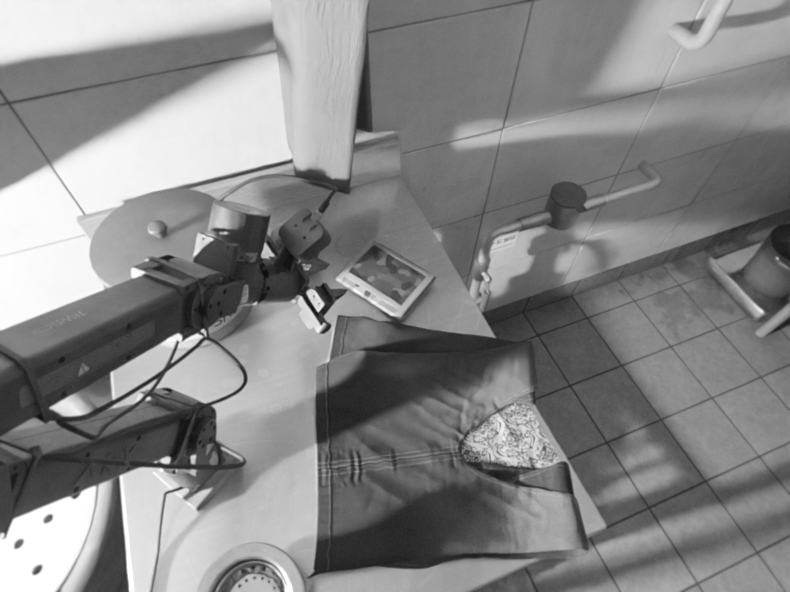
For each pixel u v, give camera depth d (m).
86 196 0.819
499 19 0.845
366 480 0.649
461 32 0.837
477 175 1.135
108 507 0.775
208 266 0.531
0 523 0.328
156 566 0.593
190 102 0.760
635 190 1.279
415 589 0.586
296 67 0.652
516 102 1.006
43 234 0.844
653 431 1.574
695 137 1.342
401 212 0.925
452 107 0.955
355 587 0.586
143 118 0.753
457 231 1.277
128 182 0.827
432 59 0.857
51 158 0.749
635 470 1.505
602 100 1.094
